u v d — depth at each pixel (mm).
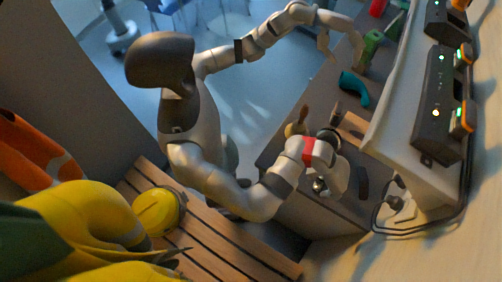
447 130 267
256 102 1878
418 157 301
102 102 847
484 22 366
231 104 1873
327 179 493
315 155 443
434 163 297
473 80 379
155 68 335
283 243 1407
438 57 353
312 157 448
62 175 615
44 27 467
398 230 418
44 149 522
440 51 360
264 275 941
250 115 1823
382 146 310
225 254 983
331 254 809
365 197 632
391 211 537
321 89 808
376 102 784
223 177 436
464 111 243
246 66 2059
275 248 1394
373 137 302
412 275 301
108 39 1976
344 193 643
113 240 468
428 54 390
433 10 431
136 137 1156
